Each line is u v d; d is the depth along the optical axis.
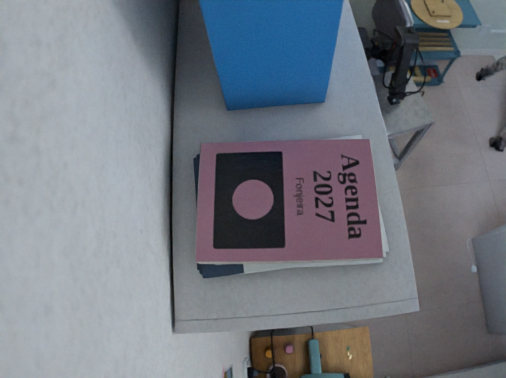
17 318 0.143
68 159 0.206
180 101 0.473
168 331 0.367
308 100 0.451
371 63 2.062
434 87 2.511
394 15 1.717
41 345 0.156
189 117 0.464
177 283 0.394
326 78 0.407
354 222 0.375
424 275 2.074
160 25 0.438
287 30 0.328
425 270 2.084
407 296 0.372
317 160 0.401
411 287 0.375
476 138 2.352
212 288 0.390
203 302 0.385
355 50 0.484
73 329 0.189
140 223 0.325
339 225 0.375
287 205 0.386
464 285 2.030
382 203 0.409
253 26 0.320
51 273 0.176
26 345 0.145
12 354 0.134
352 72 0.472
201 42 0.507
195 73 0.488
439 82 2.477
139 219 0.323
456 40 2.442
